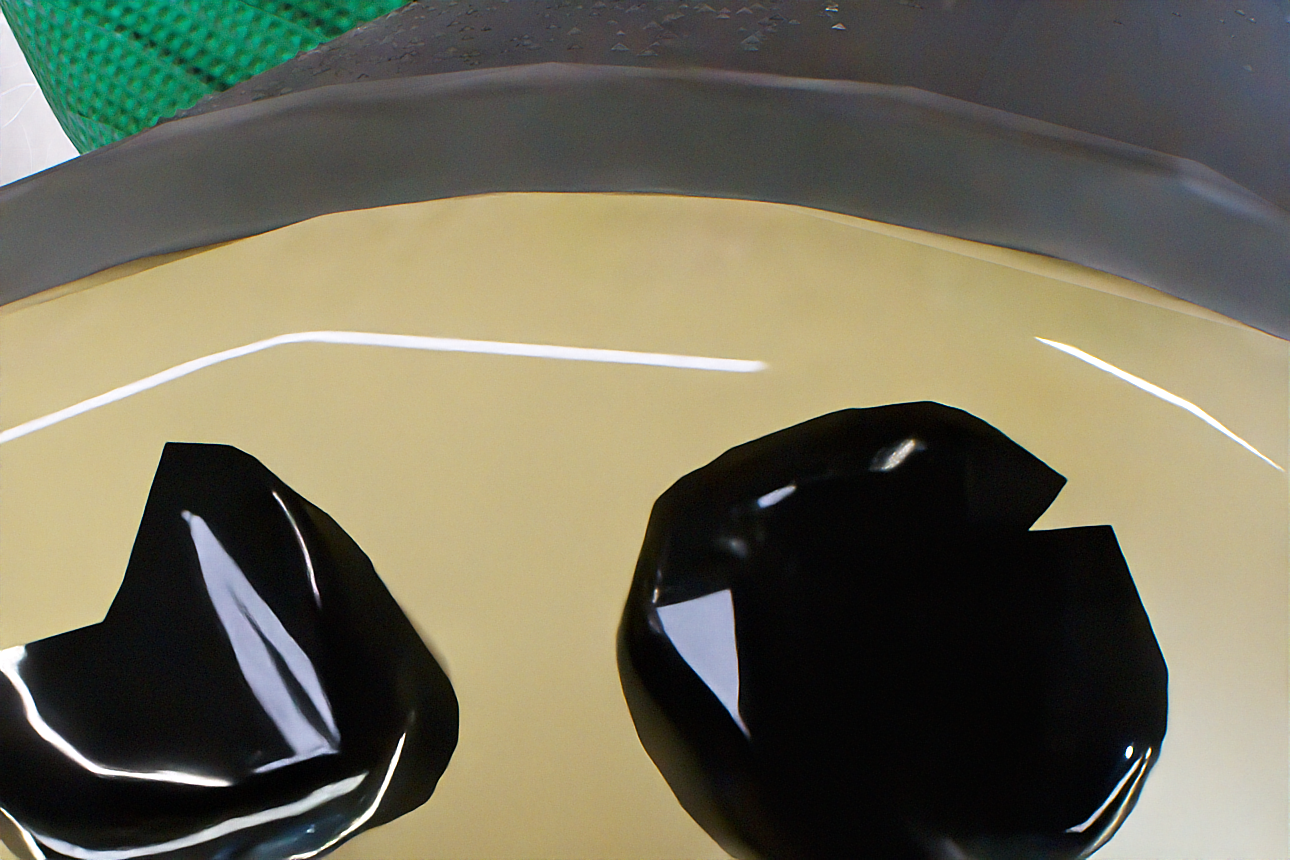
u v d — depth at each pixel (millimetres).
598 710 90
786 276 84
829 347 85
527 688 91
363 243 86
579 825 92
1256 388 82
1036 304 83
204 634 91
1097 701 86
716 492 87
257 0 295
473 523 89
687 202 84
